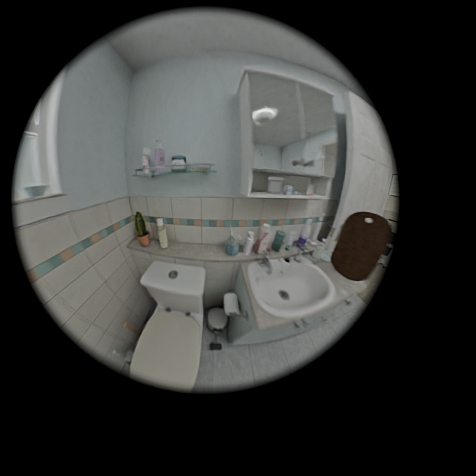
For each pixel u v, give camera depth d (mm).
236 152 488
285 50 210
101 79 222
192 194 567
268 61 296
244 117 376
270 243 589
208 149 498
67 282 166
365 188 286
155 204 597
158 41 216
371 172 250
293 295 320
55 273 136
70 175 234
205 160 514
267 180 501
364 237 176
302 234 466
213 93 408
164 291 369
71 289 170
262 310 235
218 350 352
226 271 534
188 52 312
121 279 450
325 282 250
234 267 522
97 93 240
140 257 582
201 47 283
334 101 287
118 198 512
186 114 454
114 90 318
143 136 502
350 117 215
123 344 254
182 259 518
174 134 489
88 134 276
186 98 427
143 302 584
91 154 316
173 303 422
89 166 316
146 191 589
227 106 424
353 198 319
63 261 178
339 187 445
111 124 385
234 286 561
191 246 609
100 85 233
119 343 237
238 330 317
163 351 210
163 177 557
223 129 462
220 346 367
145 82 398
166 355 195
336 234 391
